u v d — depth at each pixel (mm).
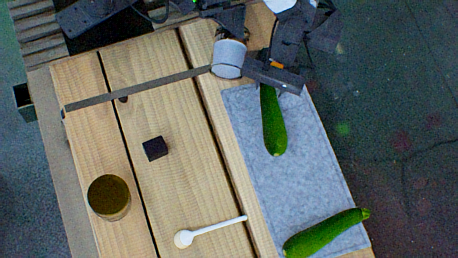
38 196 1972
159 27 1372
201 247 1225
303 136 1302
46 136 1686
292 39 1168
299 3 1068
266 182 1267
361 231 1235
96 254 1579
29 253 1911
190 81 1348
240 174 1277
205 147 1296
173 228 1238
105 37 1329
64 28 1324
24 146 2029
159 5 1395
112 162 1283
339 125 2064
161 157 1288
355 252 1225
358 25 2193
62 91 1337
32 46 1327
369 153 2031
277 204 1252
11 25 2182
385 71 2133
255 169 1277
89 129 1308
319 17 1142
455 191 1989
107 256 1217
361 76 2126
